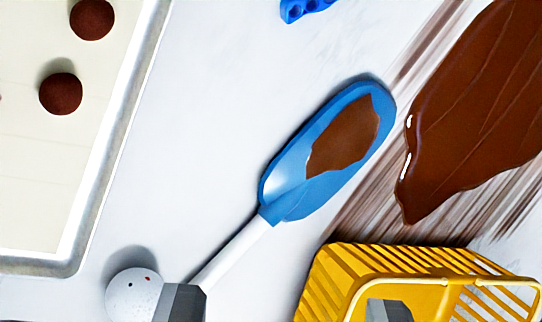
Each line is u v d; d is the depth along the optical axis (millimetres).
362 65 838
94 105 757
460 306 991
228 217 847
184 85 784
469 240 960
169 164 807
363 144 850
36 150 754
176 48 769
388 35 836
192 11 762
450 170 916
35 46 722
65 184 774
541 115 931
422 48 853
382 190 896
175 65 775
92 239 785
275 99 820
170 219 827
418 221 926
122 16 738
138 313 798
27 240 780
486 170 932
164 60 770
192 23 766
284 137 837
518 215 971
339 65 830
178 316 236
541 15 886
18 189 760
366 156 860
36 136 749
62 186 773
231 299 882
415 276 839
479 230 961
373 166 882
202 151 813
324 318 926
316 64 821
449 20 853
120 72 755
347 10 812
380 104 845
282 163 832
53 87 719
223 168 827
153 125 788
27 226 775
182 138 802
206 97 796
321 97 836
